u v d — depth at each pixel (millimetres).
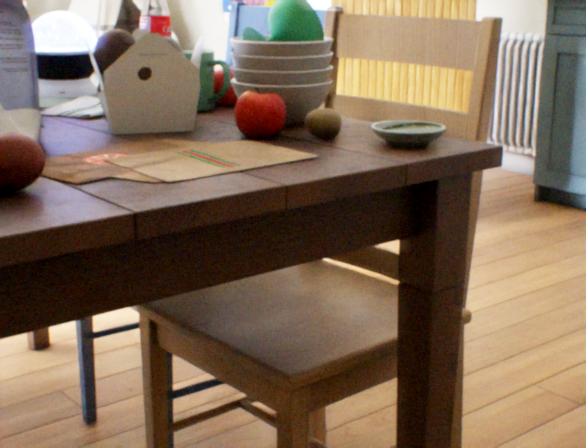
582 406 2088
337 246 1097
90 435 1955
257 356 1257
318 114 1184
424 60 1470
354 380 1308
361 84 3441
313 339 1315
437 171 1090
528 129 4291
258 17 1932
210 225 970
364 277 1582
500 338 2474
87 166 1017
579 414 2050
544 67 3764
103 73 1277
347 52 1589
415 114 1491
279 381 1208
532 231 3494
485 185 4243
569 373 2260
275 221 1026
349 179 1001
